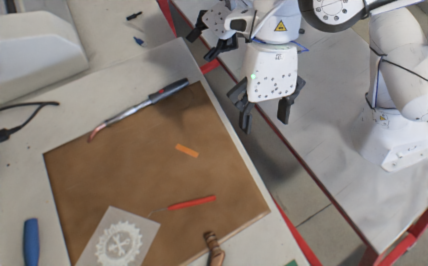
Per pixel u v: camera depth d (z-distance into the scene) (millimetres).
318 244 1784
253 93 788
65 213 983
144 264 923
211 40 1339
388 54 875
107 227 967
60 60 1259
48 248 935
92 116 1142
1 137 1004
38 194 1007
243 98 815
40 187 1018
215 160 1078
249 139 2071
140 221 978
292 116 1180
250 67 783
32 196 1004
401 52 860
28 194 1006
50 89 1302
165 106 1170
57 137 1100
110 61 1377
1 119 1126
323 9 656
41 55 1213
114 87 1202
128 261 925
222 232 971
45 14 1234
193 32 1195
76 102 1167
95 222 973
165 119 1145
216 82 2271
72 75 1338
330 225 1834
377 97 967
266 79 792
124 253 935
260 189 1036
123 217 982
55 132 1109
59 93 1183
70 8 1515
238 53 1311
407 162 1099
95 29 1459
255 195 1026
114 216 983
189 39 1198
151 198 1012
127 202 1004
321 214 1861
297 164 2000
